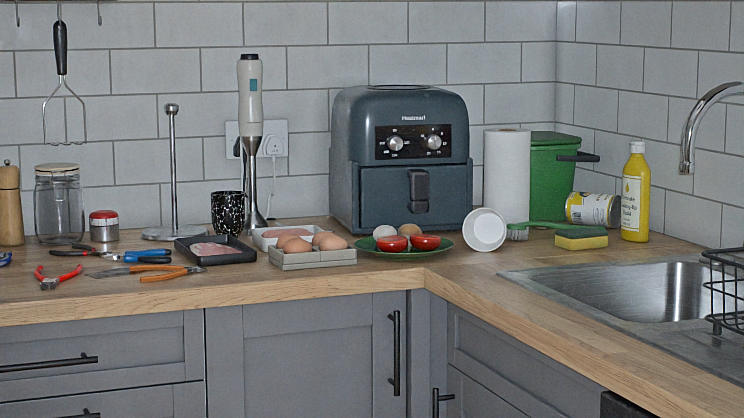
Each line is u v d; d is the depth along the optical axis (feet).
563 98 10.048
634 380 5.551
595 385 6.139
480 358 7.447
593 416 6.227
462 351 7.659
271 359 7.678
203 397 7.533
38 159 8.798
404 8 9.596
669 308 7.940
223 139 9.251
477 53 9.874
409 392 7.989
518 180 8.701
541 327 6.358
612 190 9.435
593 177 9.685
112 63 8.876
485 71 9.924
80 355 7.252
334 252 7.793
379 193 8.691
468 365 7.555
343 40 9.462
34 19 8.640
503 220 8.210
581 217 9.091
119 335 7.315
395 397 7.994
